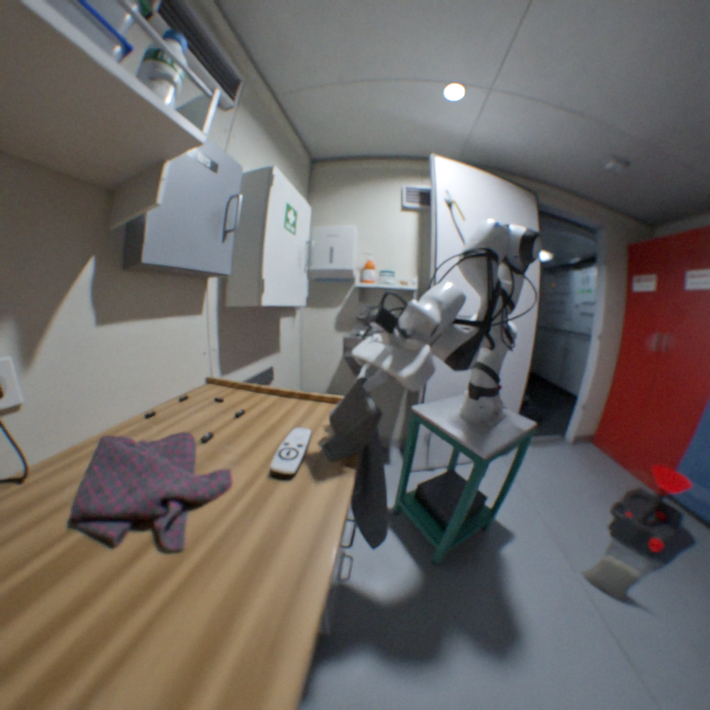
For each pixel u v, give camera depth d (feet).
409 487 3.911
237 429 1.426
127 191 0.819
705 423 1.340
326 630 1.182
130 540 0.434
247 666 0.213
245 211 2.199
